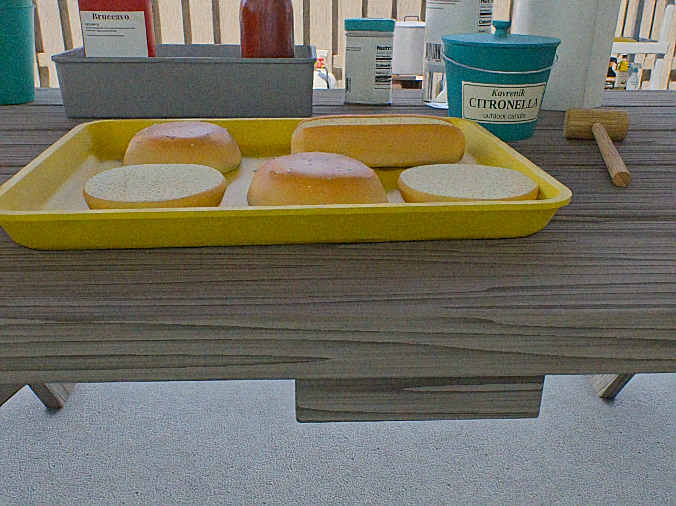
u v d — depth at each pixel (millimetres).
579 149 660
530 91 667
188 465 1332
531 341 342
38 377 337
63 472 1310
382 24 830
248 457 1356
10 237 405
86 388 1574
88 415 1479
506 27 680
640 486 1291
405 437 1420
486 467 1336
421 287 364
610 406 1531
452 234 421
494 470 1329
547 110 850
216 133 556
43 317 328
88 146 591
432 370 346
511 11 4993
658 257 407
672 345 347
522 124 684
